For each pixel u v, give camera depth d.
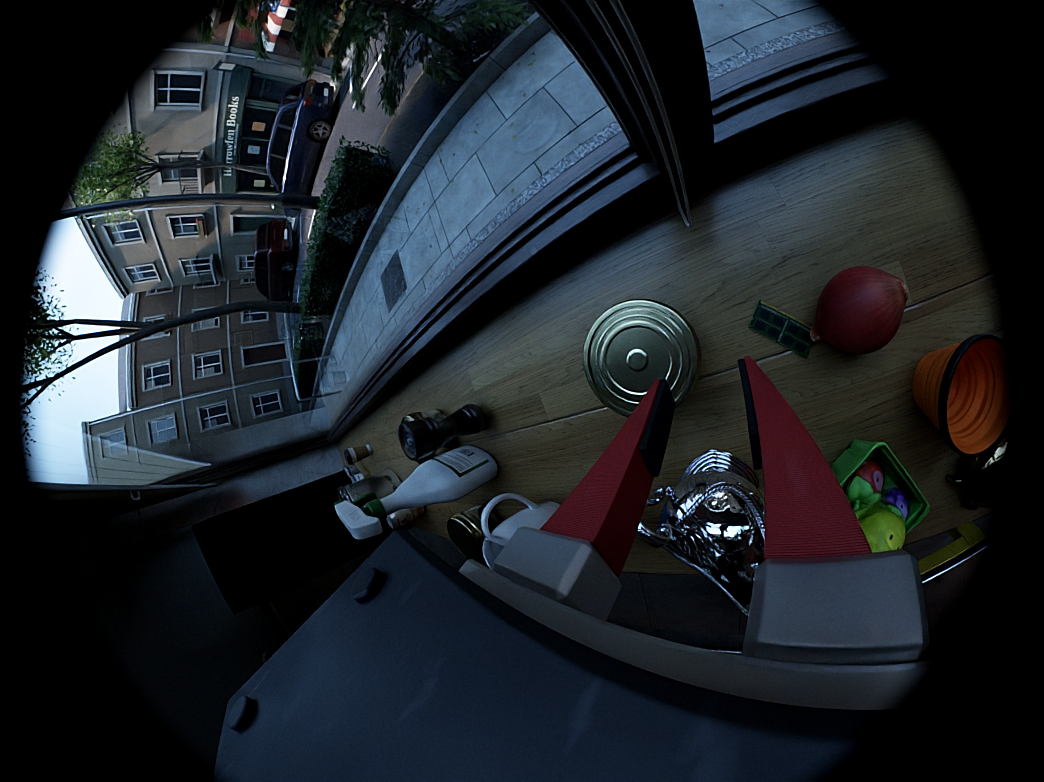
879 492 0.093
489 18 0.583
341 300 2.966
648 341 0.195
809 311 0.152
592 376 0.235
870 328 0.087
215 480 0.876
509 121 1.085
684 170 0.163
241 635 1.366
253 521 1.079
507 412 0.423
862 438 0.129
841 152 0.076
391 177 1.779
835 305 0.109
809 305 0.151
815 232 0.127
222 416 0.354
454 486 0.389
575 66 0.751
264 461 1.089
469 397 0.476
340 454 1.475
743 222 0.171
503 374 0.411
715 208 0.183
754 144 0.121
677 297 0.234
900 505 0.077
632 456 0.055
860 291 0.087
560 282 0.316
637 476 0.055
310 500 1.398
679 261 0.223
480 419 0.421
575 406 0.342
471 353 0.448
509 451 0.440
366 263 2.529
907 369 0.088
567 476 0.374
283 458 1.197
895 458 0.085
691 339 0.172
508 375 0.405
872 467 0.103
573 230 0.239
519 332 0.374
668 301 0.241
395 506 0.346
